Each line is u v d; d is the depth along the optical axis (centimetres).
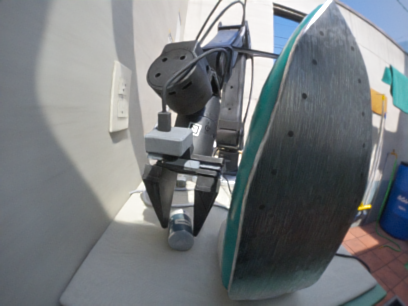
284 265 11.1
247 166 11.9
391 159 130.8
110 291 12.8
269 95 10.6
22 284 6.3
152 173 20.9
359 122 8.7
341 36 7.4
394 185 126.4
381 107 114.9
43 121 10.9
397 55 101.3
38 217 10.2
